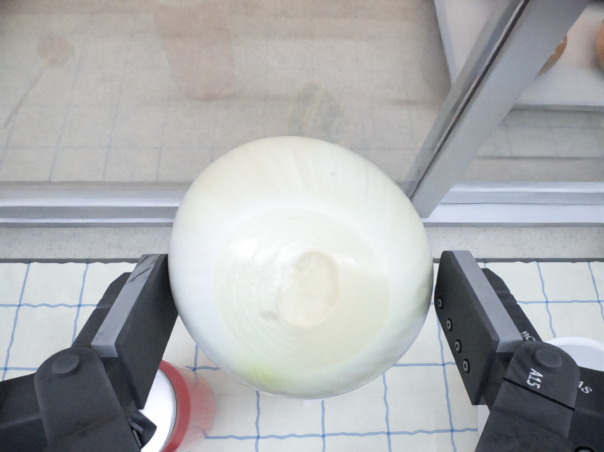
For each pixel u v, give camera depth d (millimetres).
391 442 334
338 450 330
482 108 246
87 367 81
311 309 94
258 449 328
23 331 353
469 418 343
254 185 101
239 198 99
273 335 96
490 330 90
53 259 379
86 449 61
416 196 353
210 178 109
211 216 101
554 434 64
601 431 78
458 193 384
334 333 96
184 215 108
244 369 102
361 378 108
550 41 199
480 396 98
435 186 337
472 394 99
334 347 98
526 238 409
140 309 98
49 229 390
